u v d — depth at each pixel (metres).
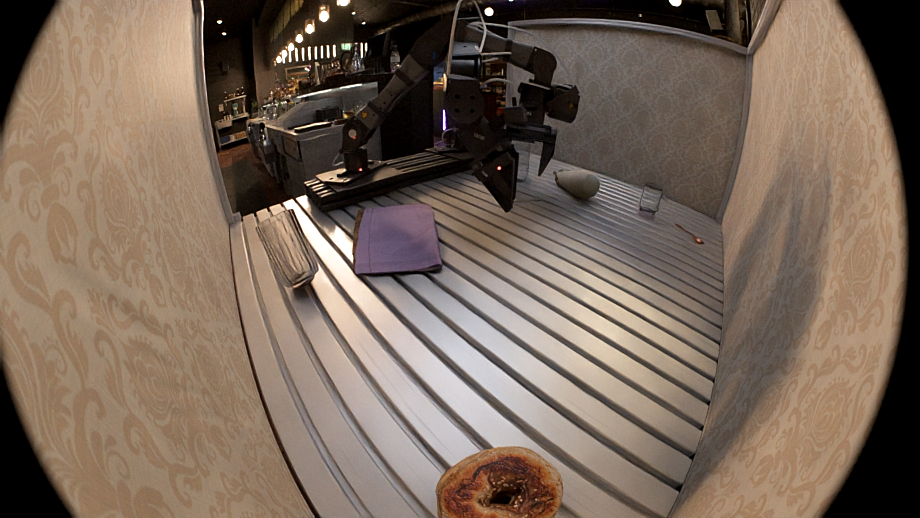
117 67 0.057
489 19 7.532
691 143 0.628
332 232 0.541
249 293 0.376
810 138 0.099
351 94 1.848
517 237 0.534
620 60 0.695
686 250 0.480
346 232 0.555
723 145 0.541
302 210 0.669
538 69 0.506
